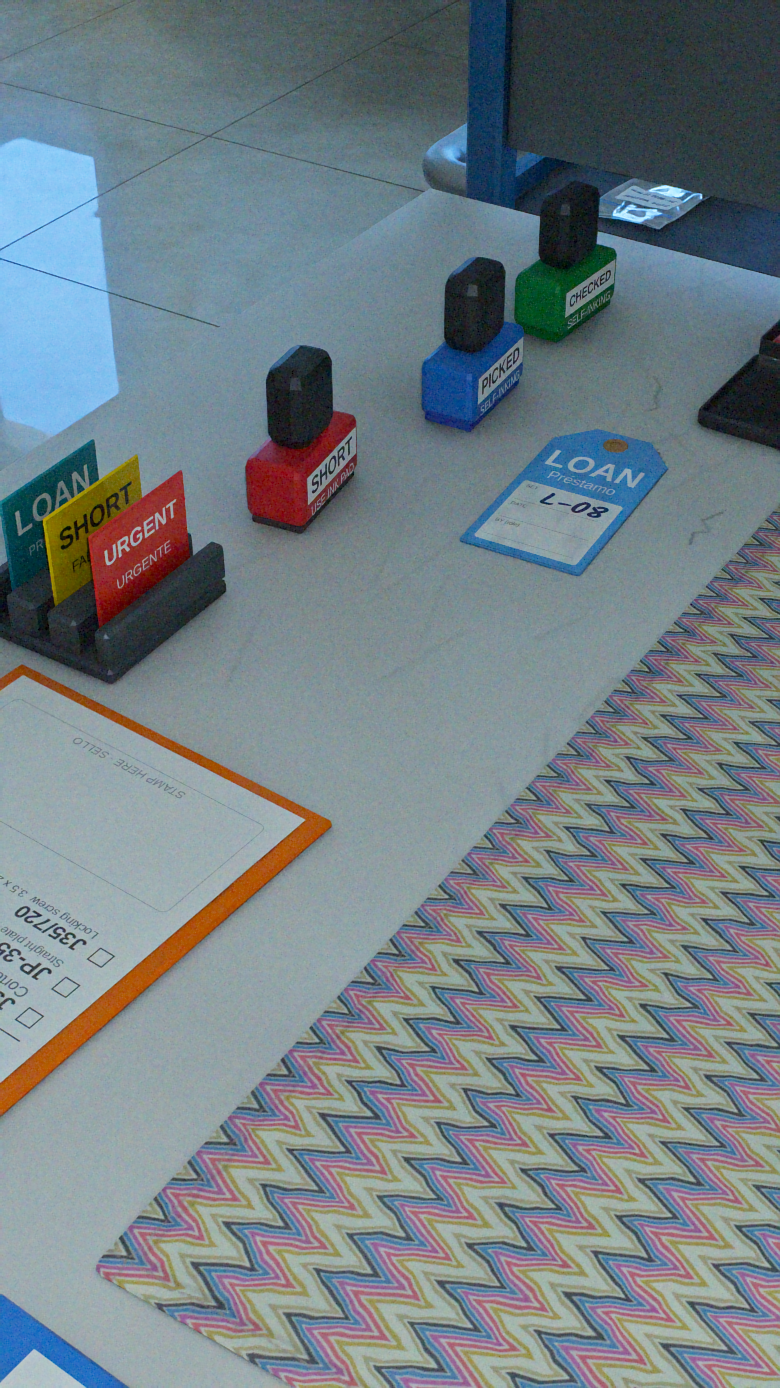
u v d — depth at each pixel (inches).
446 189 49.86
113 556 30.15
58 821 27.79
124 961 25.58
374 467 35.84
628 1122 23.55
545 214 38.68
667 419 37.20
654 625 31.84
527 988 25.32
